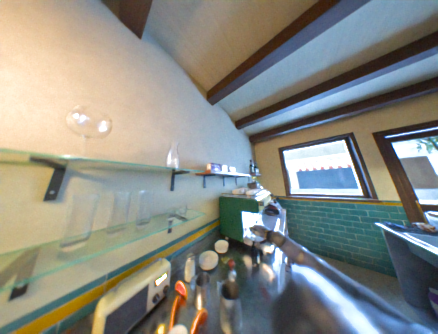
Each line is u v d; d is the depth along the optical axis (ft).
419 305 2.705
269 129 7.117
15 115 0.924
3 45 0.918
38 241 0.918
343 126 5.710
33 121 0.997
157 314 1.250
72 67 1.270
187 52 2.685
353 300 0.411
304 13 2.009
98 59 1.497
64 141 1.142
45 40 1.122
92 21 1.494
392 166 4.407
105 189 1.363
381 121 4.834
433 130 4.077
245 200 2.736
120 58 1.744
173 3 1.888
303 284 0.386
